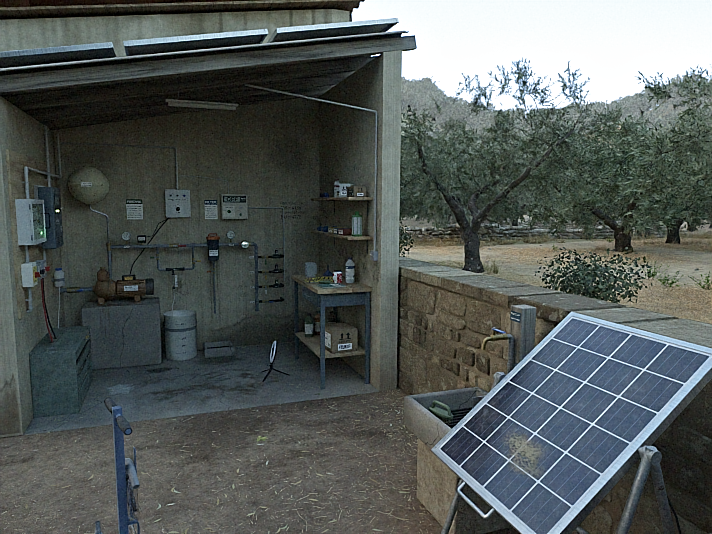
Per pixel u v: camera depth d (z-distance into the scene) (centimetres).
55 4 484.8
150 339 509.3
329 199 482.0
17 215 353.6
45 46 493.6
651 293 951.7
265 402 417.0
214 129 544.2
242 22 550.5
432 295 389.2
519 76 1082.0
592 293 710.5
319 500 279.6
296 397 428.3
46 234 409.0
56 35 495.5
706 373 165.7
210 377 476.5
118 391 439.2
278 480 299.7
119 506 197.2
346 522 260.3
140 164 524.3
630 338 197.3
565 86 1137.4
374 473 308.2
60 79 338.1
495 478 183.0
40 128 443.9
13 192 349.2
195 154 540.8
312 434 360.2
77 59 375.6
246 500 279.3
